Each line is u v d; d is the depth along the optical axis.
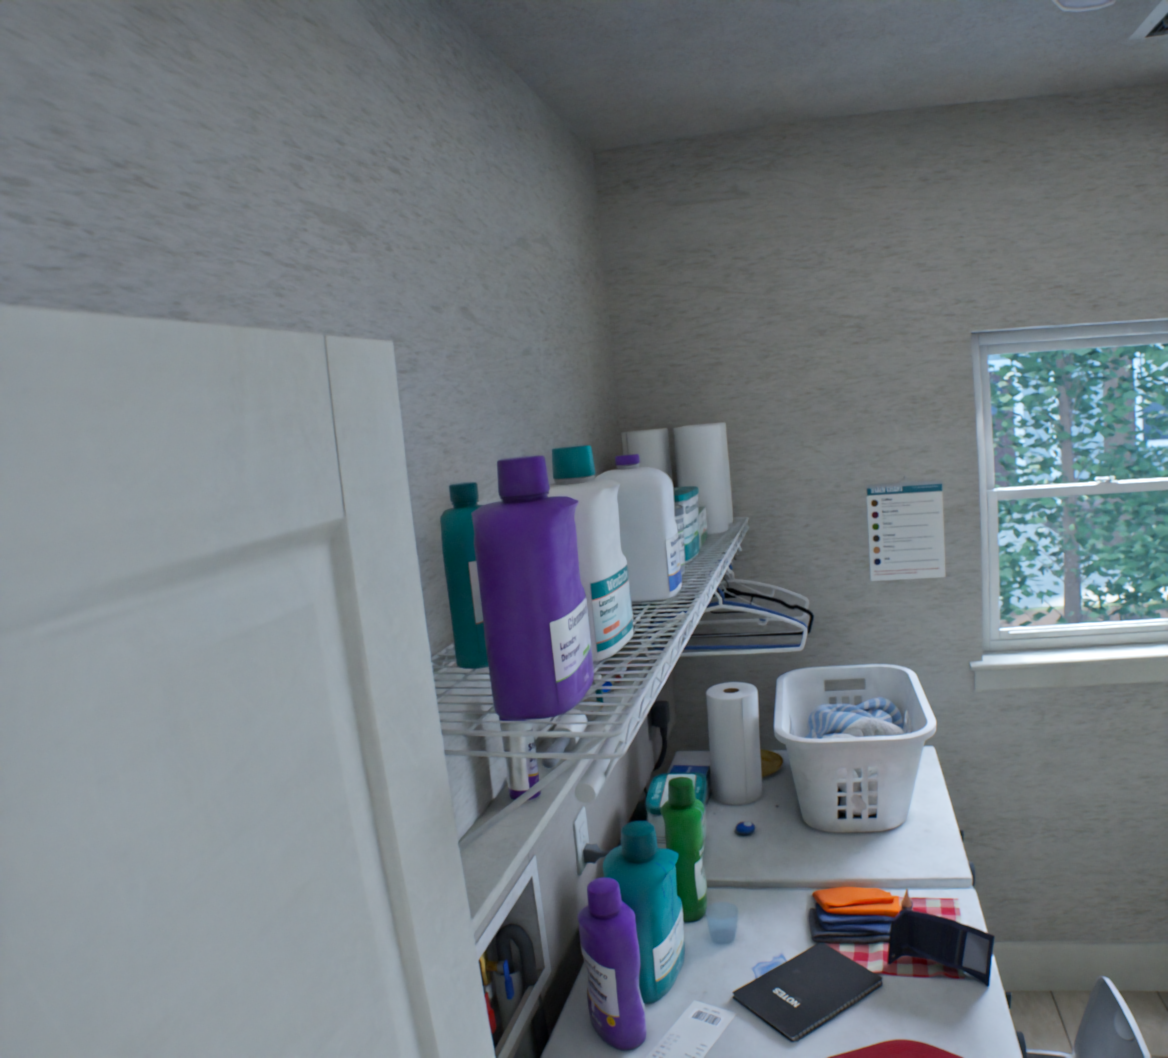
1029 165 2.101
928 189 2.183
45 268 0.615
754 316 2.362
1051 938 2.393
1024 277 2.152
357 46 1.108
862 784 1.761
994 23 1.616
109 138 0.679
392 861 0.694
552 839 1.425
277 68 0.925
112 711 0.420
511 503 0.970
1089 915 2.351
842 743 1.723
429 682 0.782
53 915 0.368
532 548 0.913
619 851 1.392
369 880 0.658
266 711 0.550
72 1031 0.369
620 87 1.911
